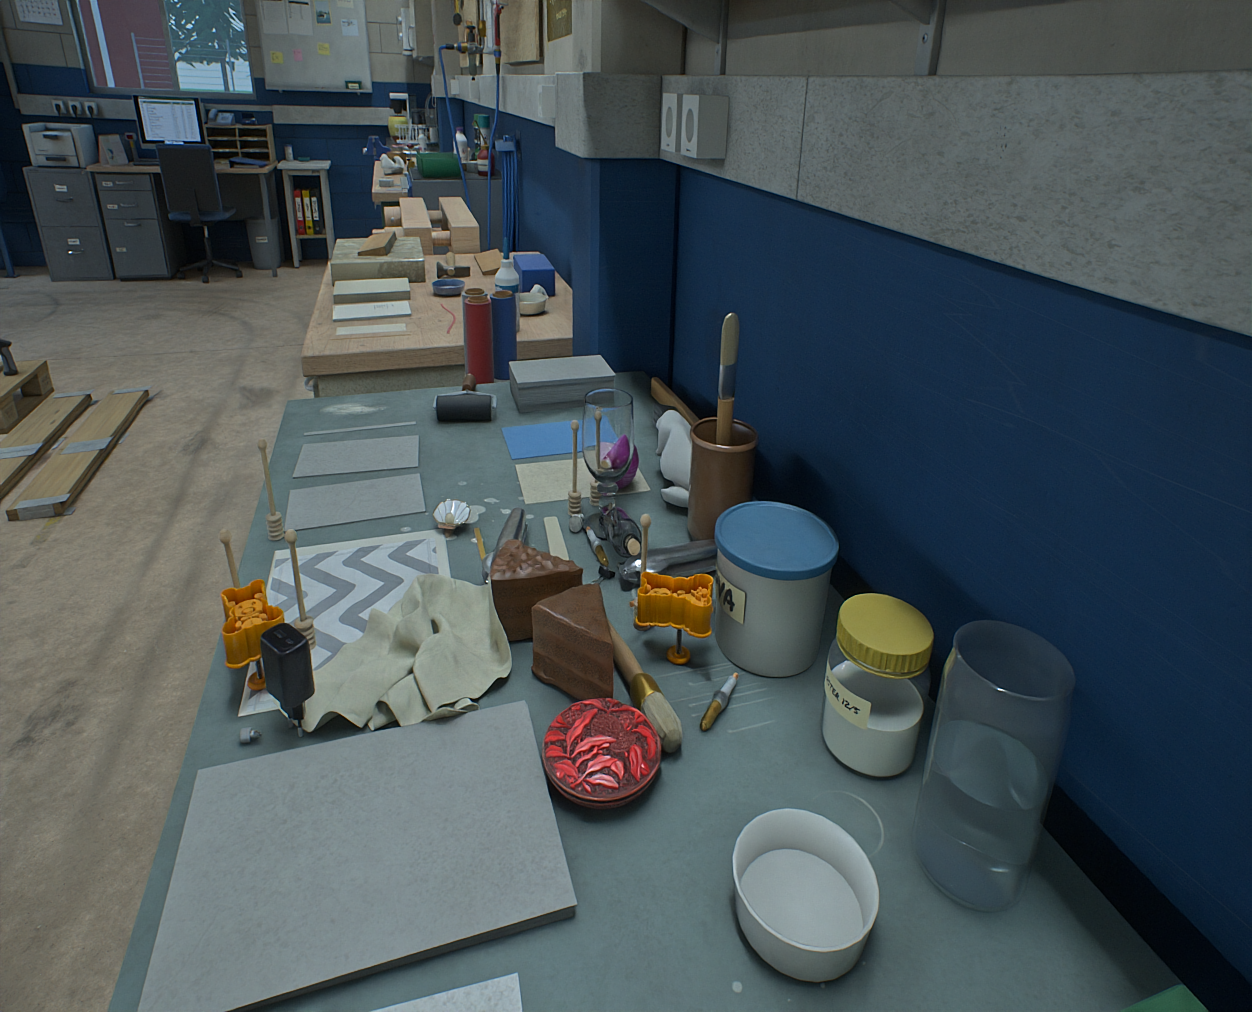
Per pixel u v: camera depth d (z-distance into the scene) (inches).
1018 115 25.05
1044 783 21.10
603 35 55.53
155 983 19.48
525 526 40.50
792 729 28.78
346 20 273.31
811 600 30.24
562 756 25.33
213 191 249.55
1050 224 24.16
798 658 31.12
